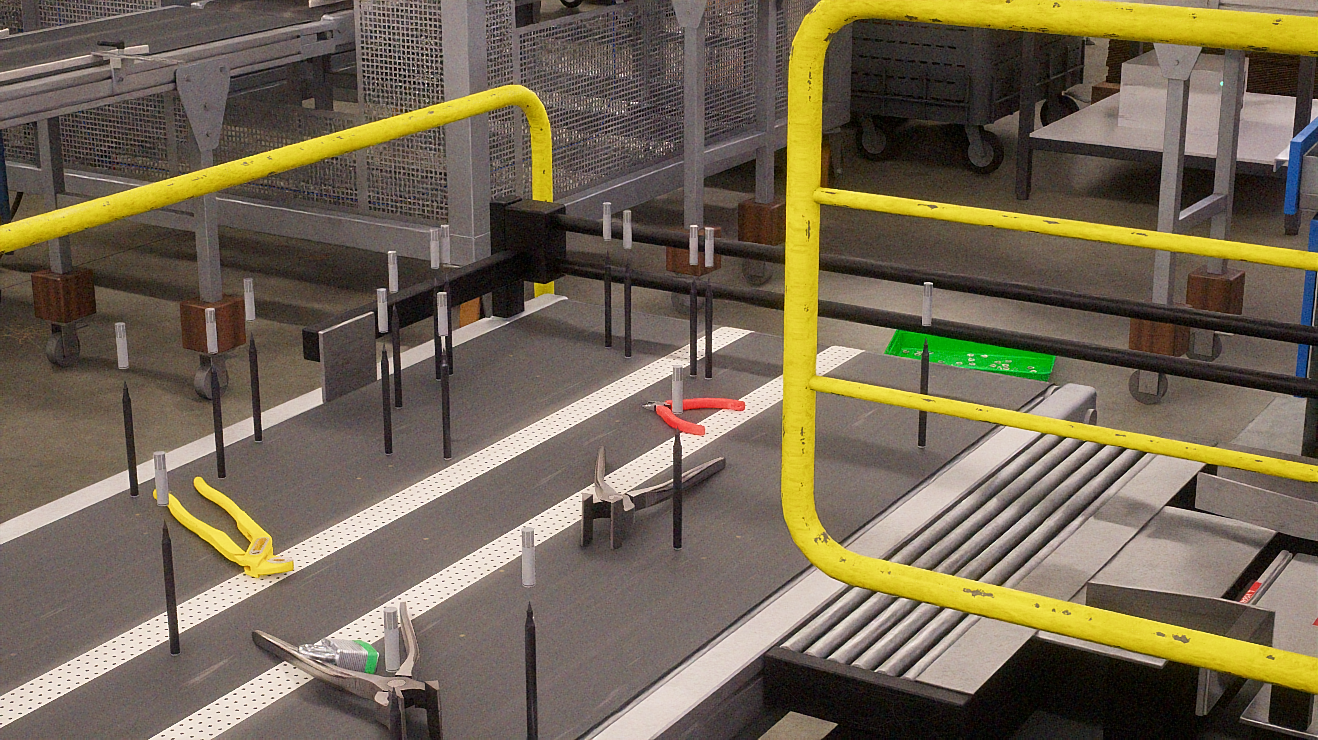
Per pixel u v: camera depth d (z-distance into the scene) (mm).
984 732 1842
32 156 6169
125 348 2016
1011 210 7077
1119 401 5228
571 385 2384
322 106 6174
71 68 4750
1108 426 5055
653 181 6084
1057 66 7933
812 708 1730
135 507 2039
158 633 1772
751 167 7699
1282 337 2143
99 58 4810
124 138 5977
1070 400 2340
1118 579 1885
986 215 1432
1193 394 5277
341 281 6273
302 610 1814
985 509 2035
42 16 6015
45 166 5354
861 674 1705
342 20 5475
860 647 1758
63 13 5968
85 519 2010
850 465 2142
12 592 1851
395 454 2175
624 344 2529
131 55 4755
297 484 2096
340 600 1834
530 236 2582
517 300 2655
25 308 6014
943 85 7440
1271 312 5948
